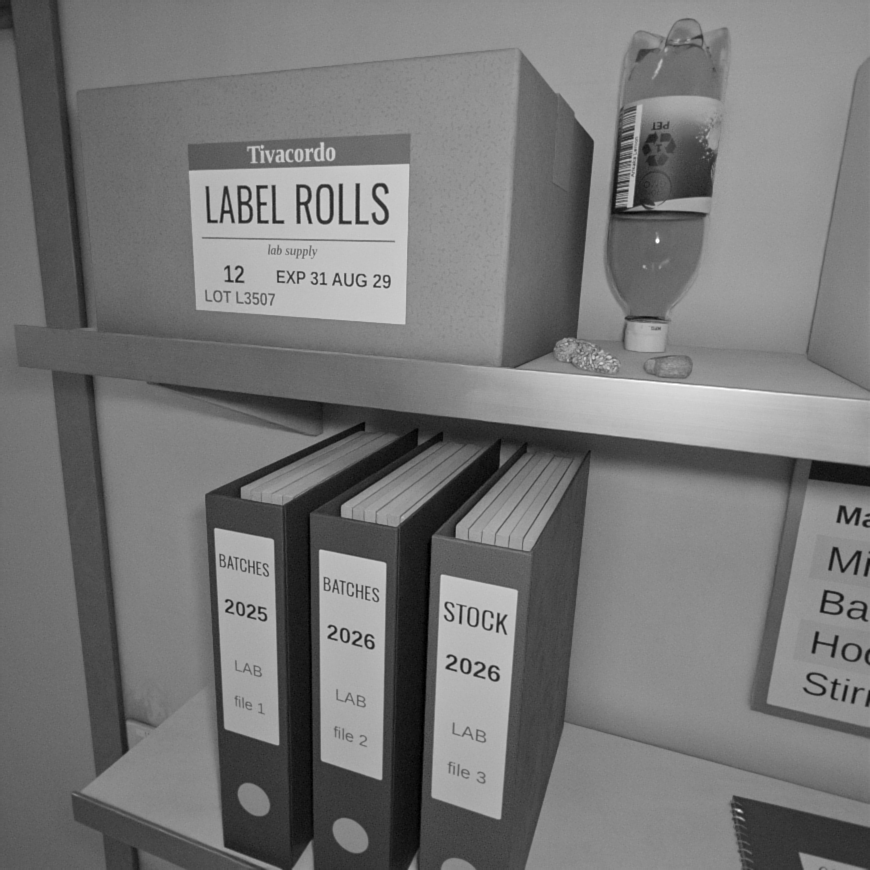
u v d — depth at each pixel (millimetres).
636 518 603
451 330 350
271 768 475
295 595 450
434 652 401
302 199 368
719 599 591
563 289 466
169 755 606
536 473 533
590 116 543
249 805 491
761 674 586
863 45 468
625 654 636
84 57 710
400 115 336
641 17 514
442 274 345
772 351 532
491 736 399
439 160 333
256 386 392
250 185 379
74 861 1162
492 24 554
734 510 570
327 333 381
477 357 348
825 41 476
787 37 483
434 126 330
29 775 1154
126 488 830
